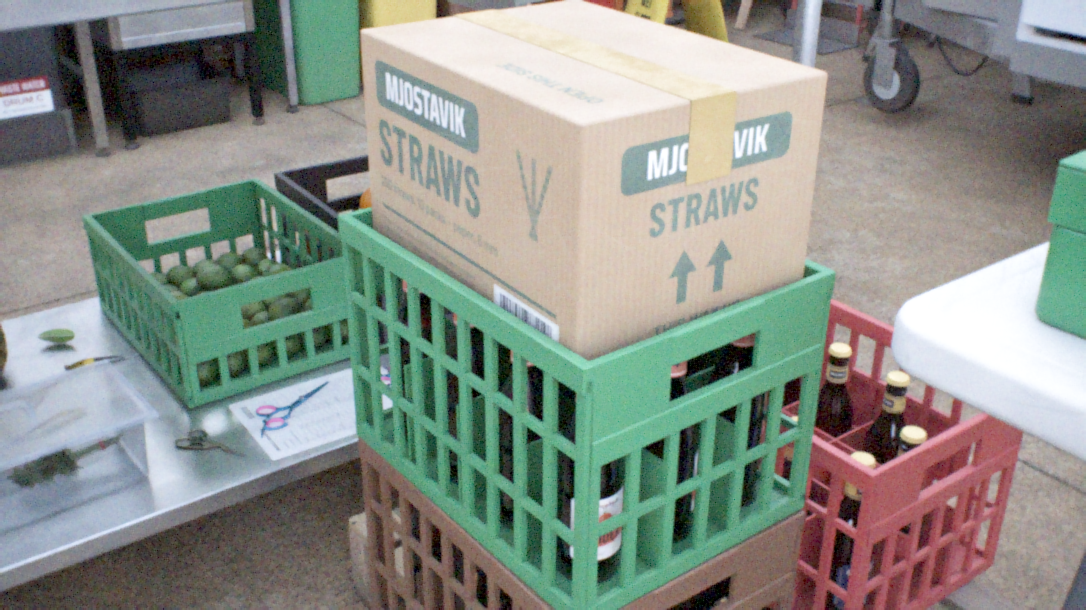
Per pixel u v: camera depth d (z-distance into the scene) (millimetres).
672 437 996
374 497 1337
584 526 965
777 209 993
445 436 1123
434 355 1093
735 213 964
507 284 983
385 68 1073
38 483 1475
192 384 1624
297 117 3724
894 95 3593
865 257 2738
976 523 1433
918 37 4735
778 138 960
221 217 1987
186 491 1461
